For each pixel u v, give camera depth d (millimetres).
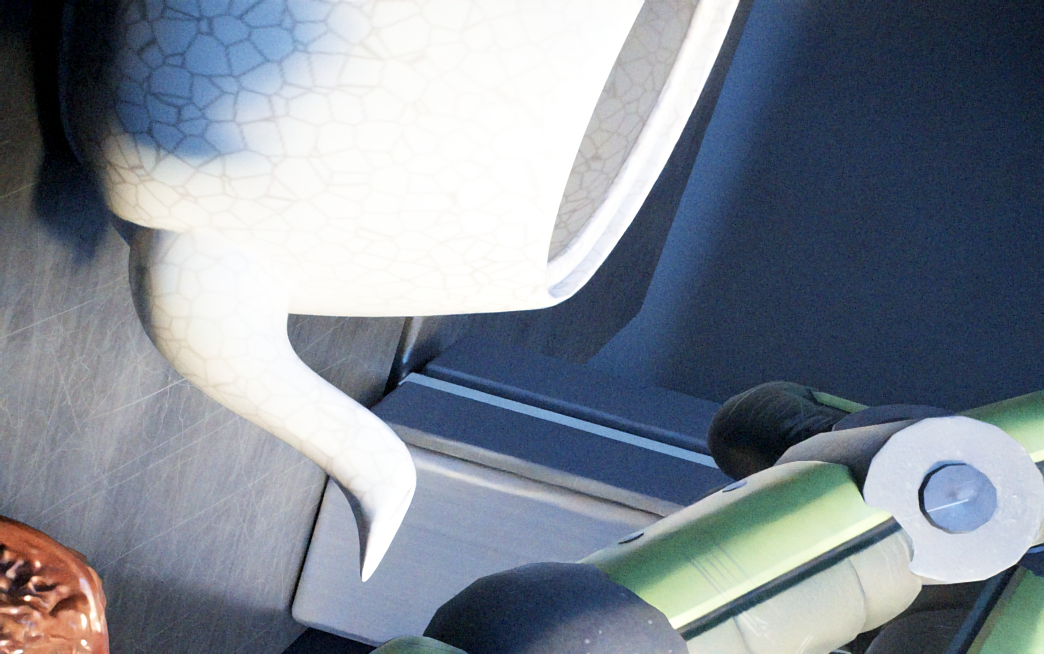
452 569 630
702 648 174
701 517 180
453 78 324
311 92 323
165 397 475
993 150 1026
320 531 635
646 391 673
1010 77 1007
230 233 345
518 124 329
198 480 522
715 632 174
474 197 338
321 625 652
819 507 180
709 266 1091
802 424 234
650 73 419
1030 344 1071
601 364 1134
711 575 175
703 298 1101
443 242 346
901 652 193
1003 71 1006
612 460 622
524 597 172
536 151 333
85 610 378
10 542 375
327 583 643
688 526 179
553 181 337
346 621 649
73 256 398
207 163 332
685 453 646
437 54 321
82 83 339
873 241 1063
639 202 416
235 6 317
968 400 1094
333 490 627
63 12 340
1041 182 1029
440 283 359
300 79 321
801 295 1087
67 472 442
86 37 334
